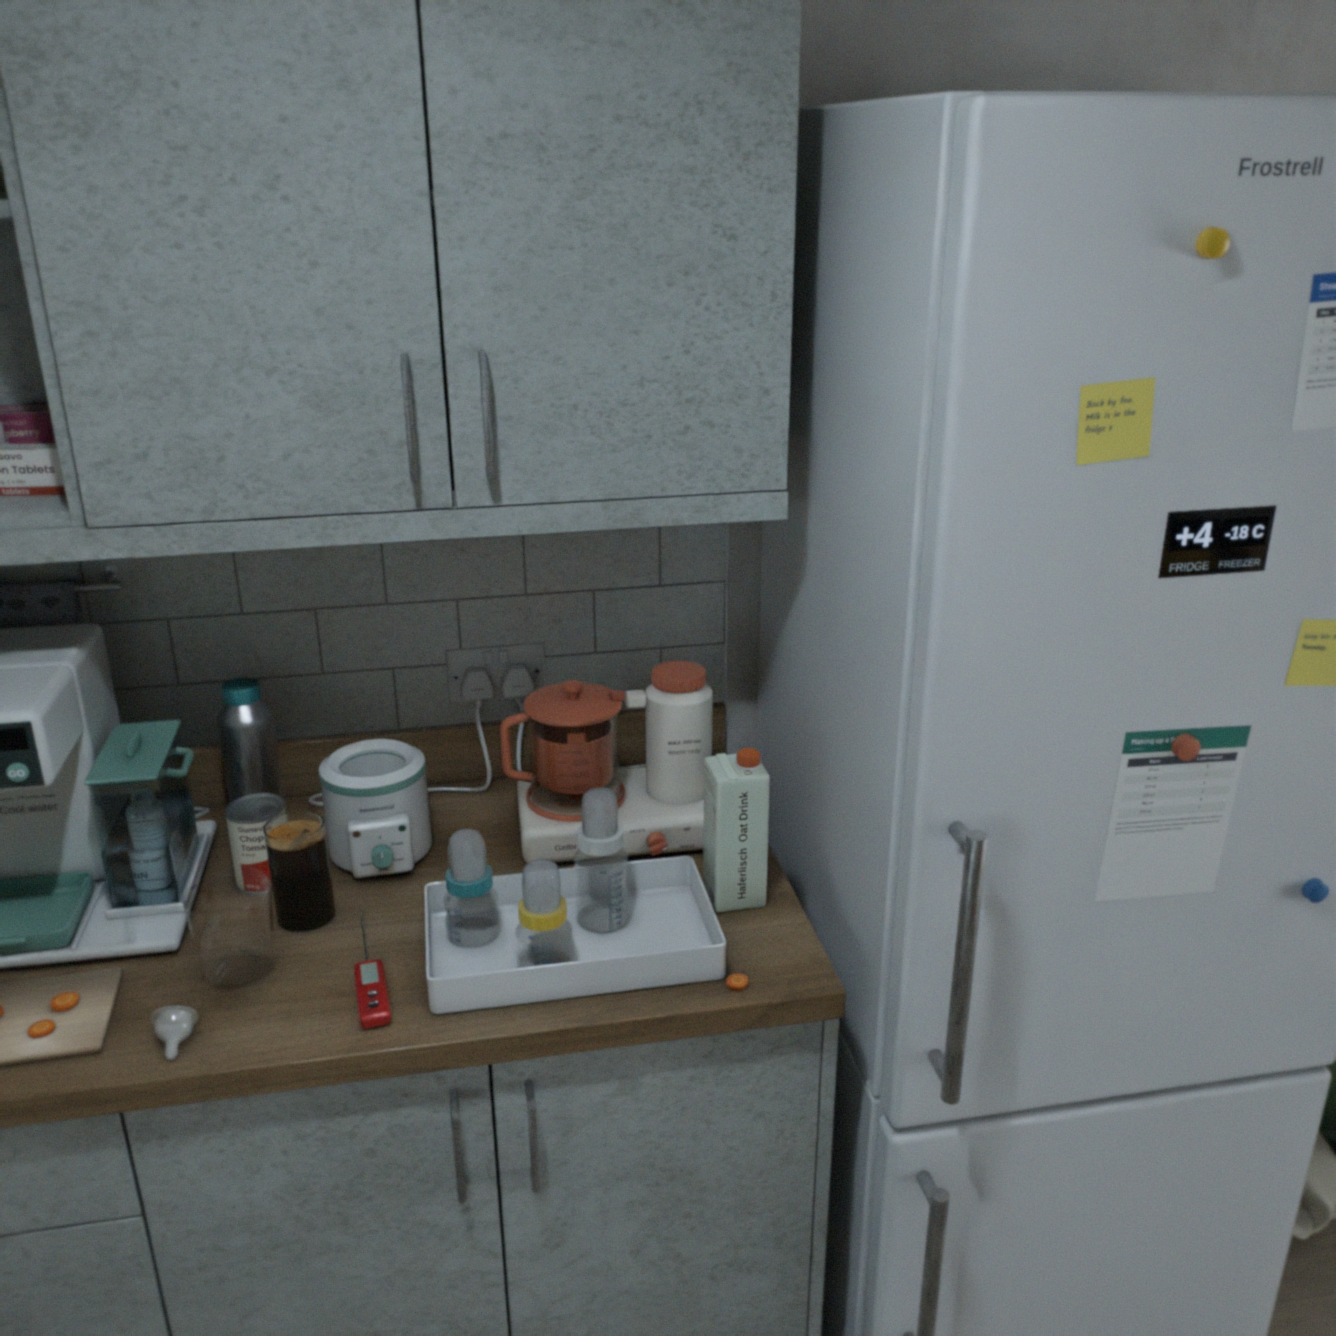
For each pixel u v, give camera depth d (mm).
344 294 1330
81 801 1554
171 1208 1389
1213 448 1215
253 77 1238
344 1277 1473
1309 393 1212
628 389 1425
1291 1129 1606
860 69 1646
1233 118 1097
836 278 1434
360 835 1613
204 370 1332
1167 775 1353
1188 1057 1522
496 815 1811
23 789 1535
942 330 1153
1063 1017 1458
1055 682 1282
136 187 1255
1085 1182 1570
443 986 1379
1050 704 1291
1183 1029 1503
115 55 1209
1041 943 1410
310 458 1387
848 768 1530
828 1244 1792
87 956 1475
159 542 1390
